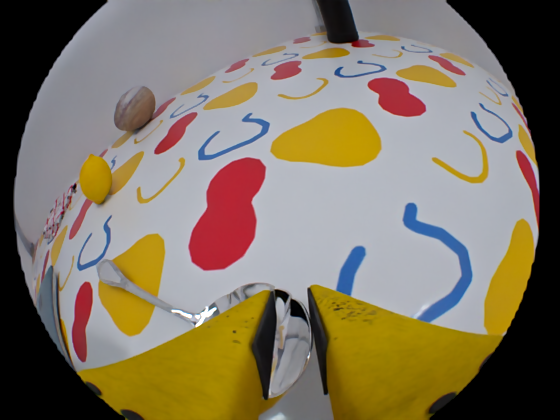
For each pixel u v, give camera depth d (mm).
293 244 147
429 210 129
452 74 243
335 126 216
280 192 180
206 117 333
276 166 201
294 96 288
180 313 123
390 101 222
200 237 174
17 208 261
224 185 206
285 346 90
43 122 292
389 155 171
